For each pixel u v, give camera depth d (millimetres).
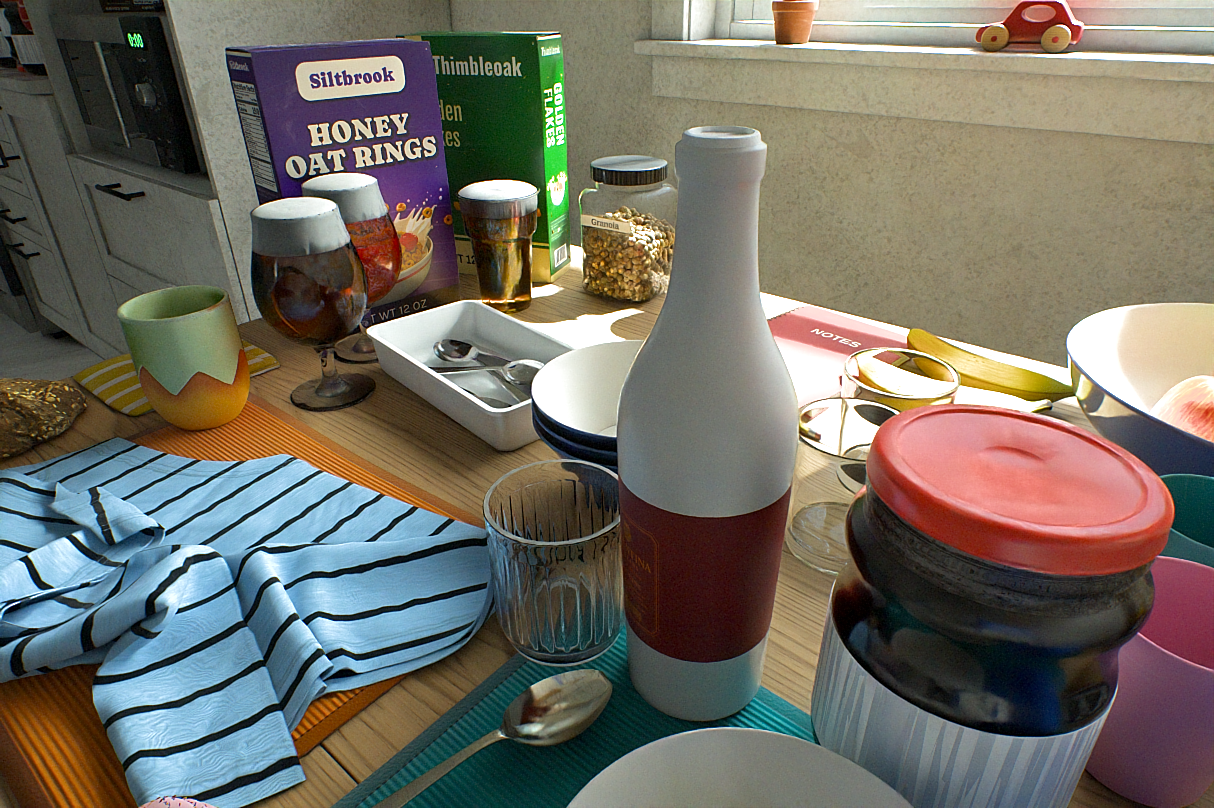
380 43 771
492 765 372
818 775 302
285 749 377
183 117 1507
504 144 918
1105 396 507
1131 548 247
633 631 385
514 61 868
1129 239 1016
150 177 1602
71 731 392
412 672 427
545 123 896
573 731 382
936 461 289
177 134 1508
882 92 1139
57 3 1733
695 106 1367
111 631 413
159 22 1428
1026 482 277
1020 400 637
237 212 1457
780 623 456
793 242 1342
